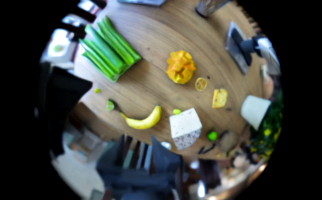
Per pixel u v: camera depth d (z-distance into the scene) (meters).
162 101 0.259
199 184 2.923
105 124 1.275
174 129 0.216
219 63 0.202
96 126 1.322
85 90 0.082
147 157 0.593
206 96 0.251
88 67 0.204
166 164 0.071
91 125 1.325
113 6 0.104
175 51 0.198
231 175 2.508
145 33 0.174
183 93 0.248
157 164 0.094
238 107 0.273
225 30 0.140
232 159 0.618
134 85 0.238
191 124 0.205
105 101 0.260
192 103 0.262
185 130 0.195
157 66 0.216
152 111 0.274
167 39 0.183
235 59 0.177
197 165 2.215
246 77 0.208
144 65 0.215
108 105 0.239
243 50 0.139
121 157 0.086
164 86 0.240
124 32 0.167
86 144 1.082
